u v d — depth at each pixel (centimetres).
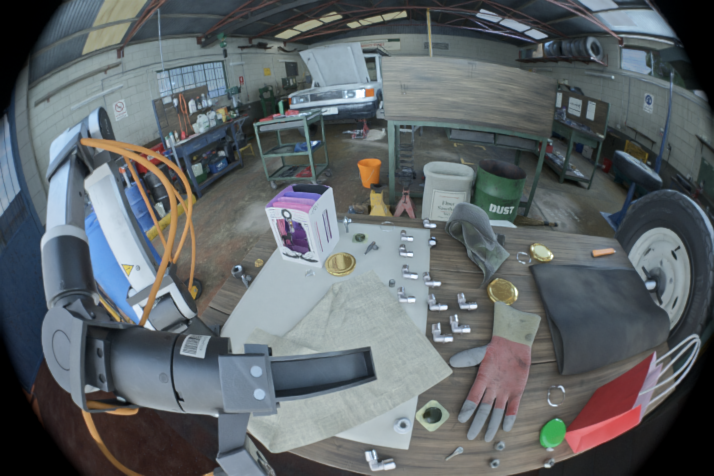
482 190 154.8
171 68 320.2
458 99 151.5
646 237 39.3
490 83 135.4
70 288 6.2
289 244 52.0
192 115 283.8
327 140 455.4
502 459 15.7
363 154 358.1
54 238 5.8
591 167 311.4
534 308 35.4
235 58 499.9
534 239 51.5
